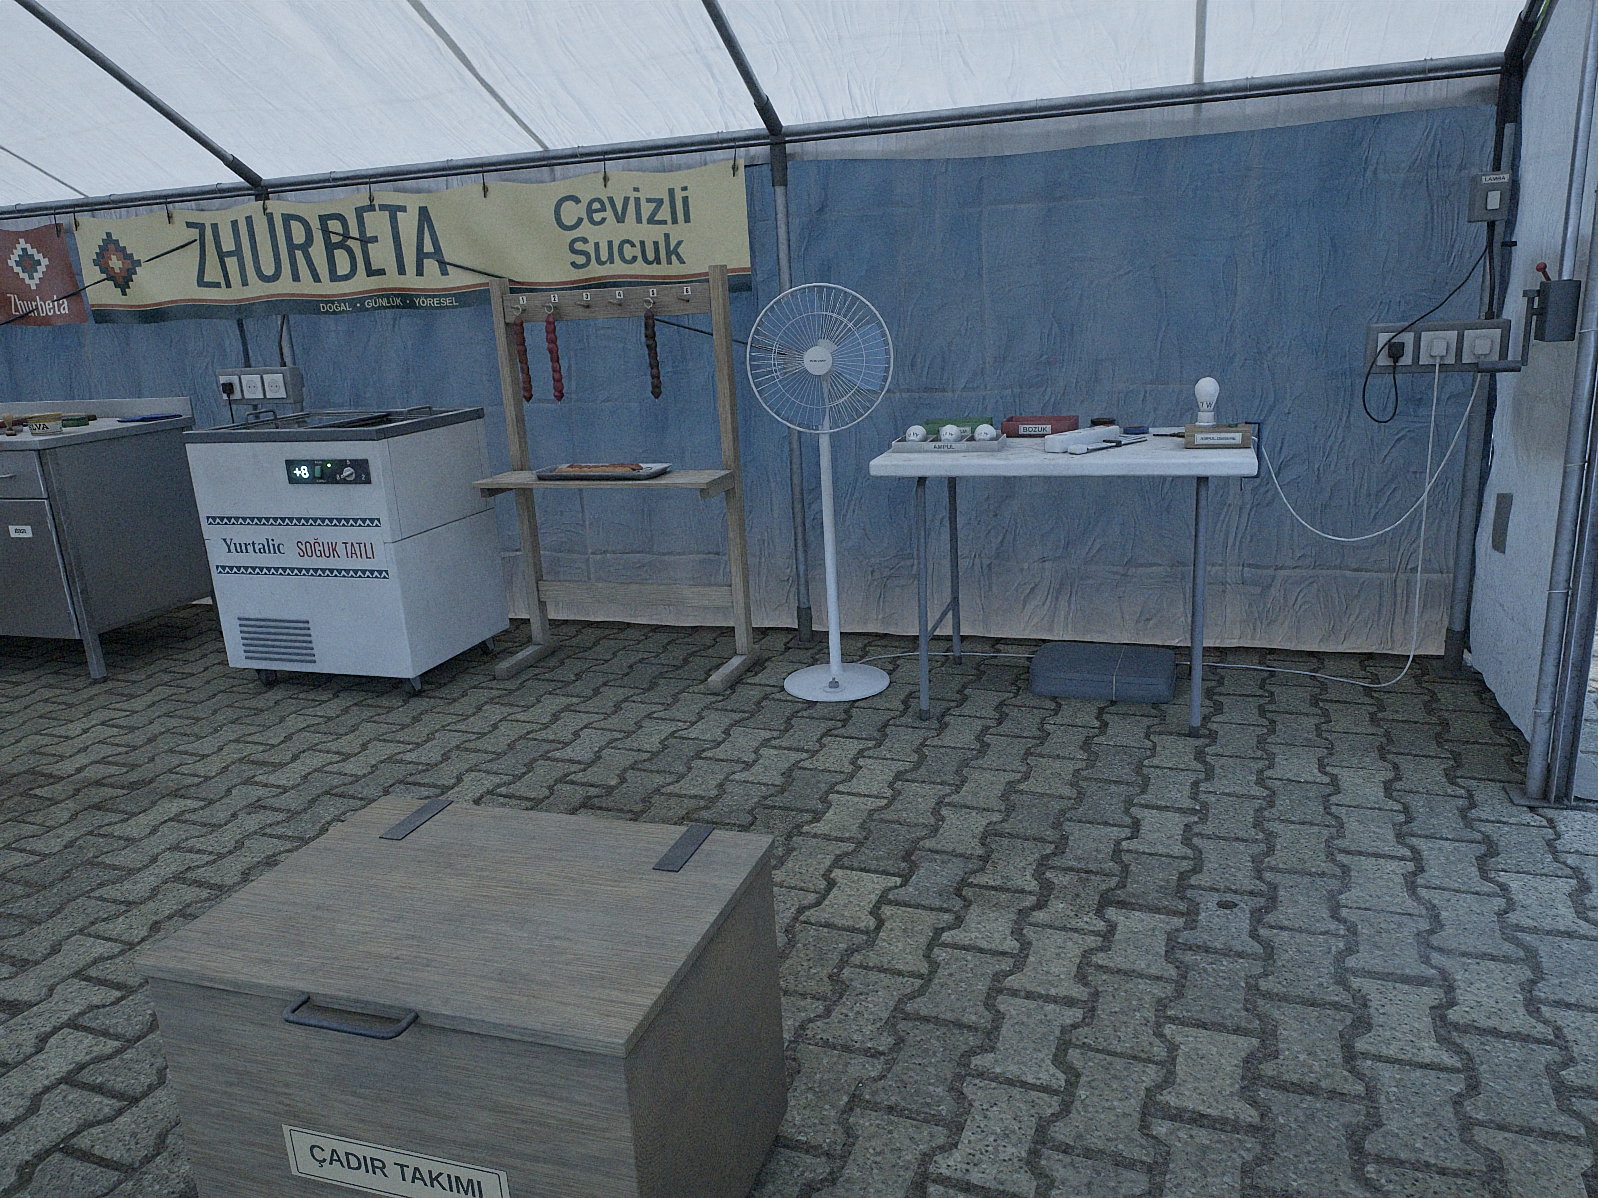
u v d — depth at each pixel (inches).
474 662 156.55
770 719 129.75
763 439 153.76
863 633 159.94
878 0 116.91
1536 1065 68.14
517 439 149.19
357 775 120.78
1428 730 116.72
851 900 90.63
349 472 133.47
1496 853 92.56
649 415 159.27
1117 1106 66.70
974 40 121.04
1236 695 129.33
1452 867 90.52
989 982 79.18
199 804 115.53
